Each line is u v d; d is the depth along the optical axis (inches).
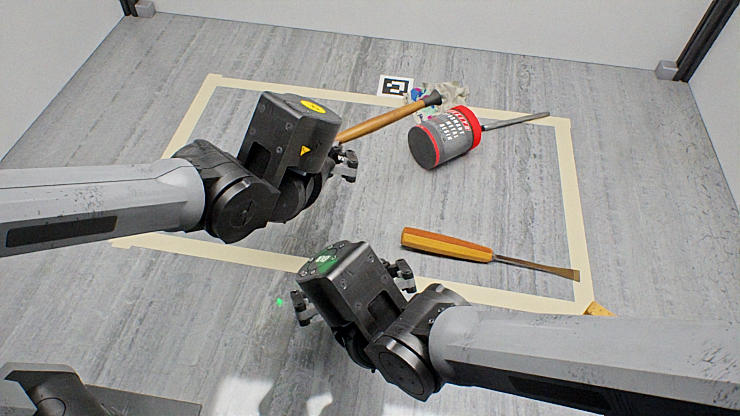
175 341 24.96
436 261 28.37
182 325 25.50
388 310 16.89
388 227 29.75
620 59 40.01
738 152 32.13
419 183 31.99
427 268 28.06
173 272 27.40
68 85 36.93
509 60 40.55
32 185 11.31
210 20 42.82
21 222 10.61
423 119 35.72
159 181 13.85
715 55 36.22
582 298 27.16
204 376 23.93
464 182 32.16
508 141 34.65
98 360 24.25
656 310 26.86
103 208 12.10
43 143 33.17
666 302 27.18
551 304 26.88
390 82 38.29
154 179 13.83
